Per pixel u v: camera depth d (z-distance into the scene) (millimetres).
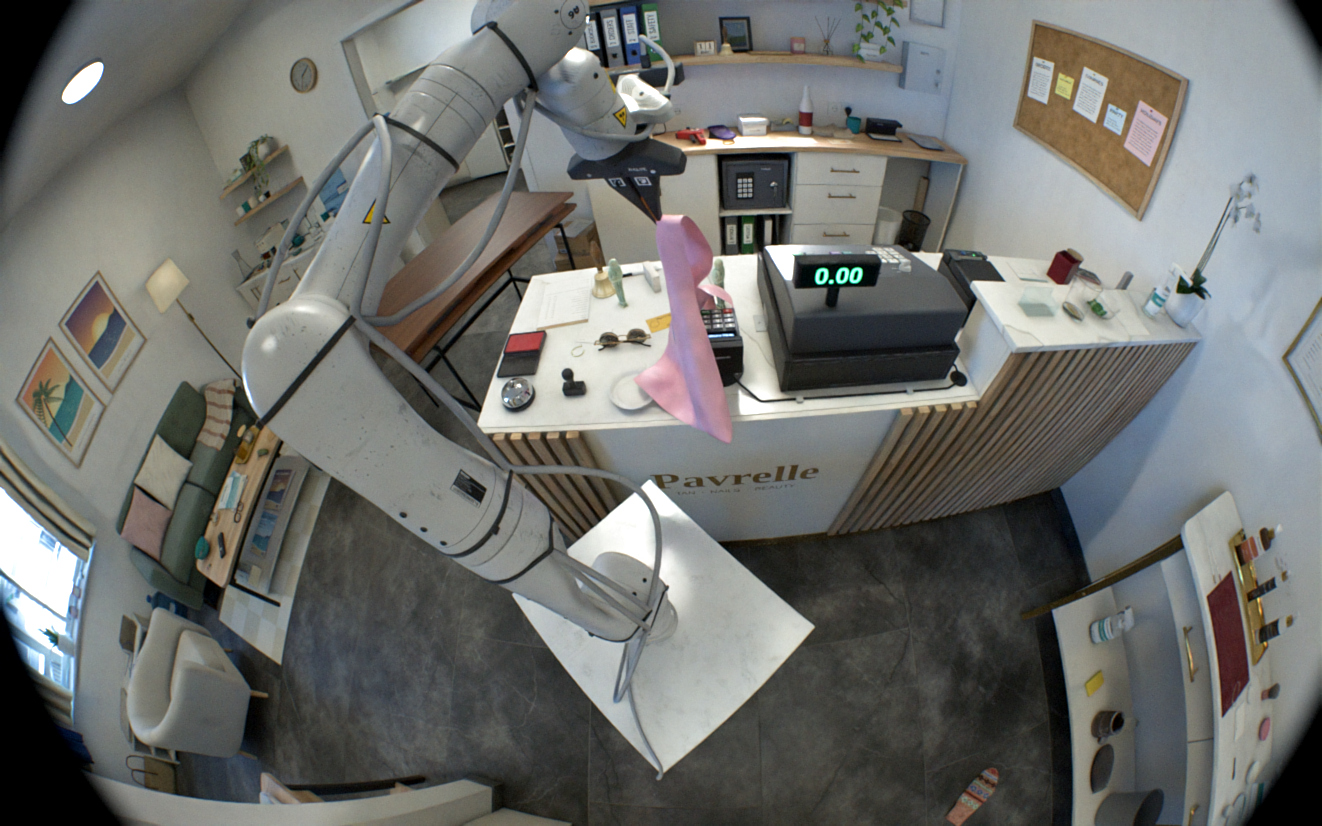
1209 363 539
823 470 1008
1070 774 556
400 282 1601
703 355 683
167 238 1260
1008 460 1017
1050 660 936
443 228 3015
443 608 1382
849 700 1068
